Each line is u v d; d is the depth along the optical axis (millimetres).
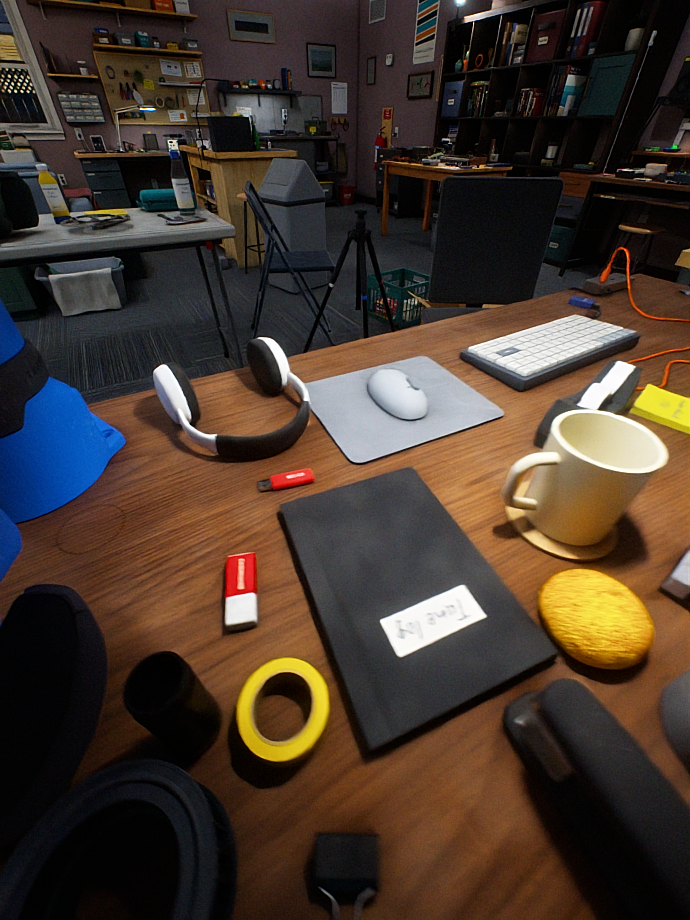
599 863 195
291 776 226
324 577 311
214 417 500
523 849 203
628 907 184
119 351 2265
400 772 227
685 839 167
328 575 312
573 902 190
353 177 6607
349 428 478
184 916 154
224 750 235
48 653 219
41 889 166
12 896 158
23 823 197
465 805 217
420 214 5583
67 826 174
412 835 207
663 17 2611
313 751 234
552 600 286
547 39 3164
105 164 4561
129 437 467
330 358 628
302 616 299
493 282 1521
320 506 369
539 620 298
